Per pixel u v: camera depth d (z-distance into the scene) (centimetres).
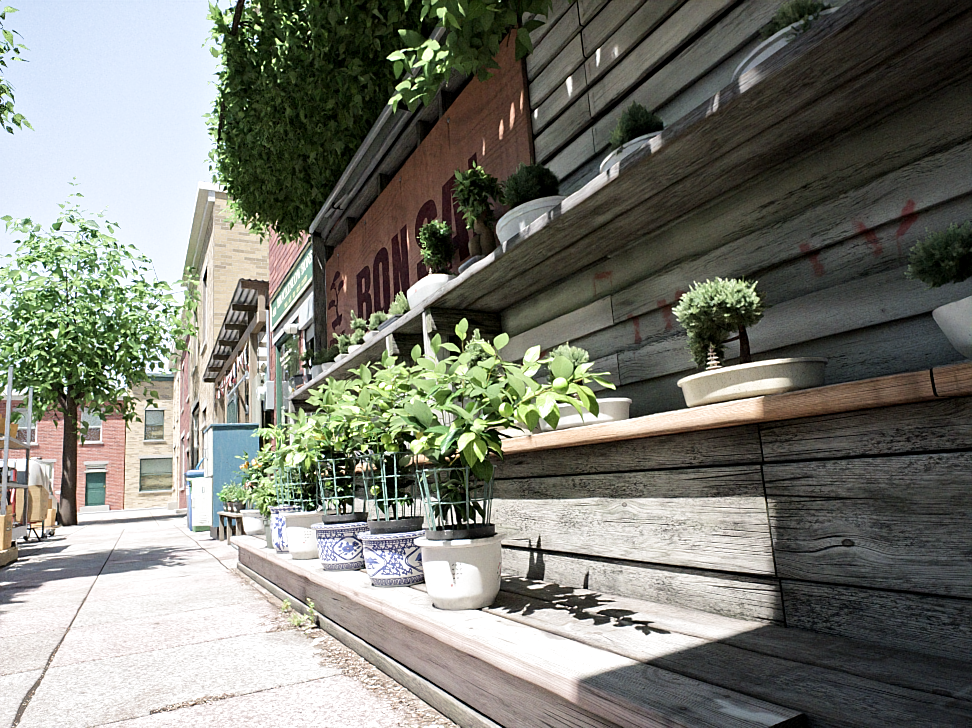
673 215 152.8
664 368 158.4
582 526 143.6
